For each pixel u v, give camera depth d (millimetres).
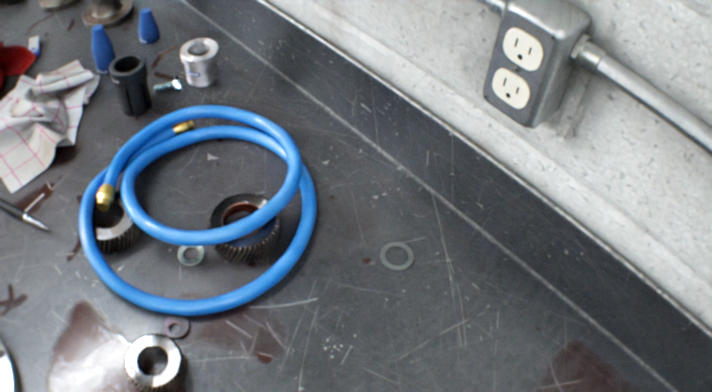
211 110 672
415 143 631
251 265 575
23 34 823
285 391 492
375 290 566
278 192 592
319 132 703
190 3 872
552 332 543
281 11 699
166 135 664
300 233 586
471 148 566
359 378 505
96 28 709
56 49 795
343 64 654
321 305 552
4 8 879
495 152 557
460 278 581
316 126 710
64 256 562
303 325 536
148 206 614
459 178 605
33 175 628
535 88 419
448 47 530
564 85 438
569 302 567
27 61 757
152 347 490
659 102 365
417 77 586
